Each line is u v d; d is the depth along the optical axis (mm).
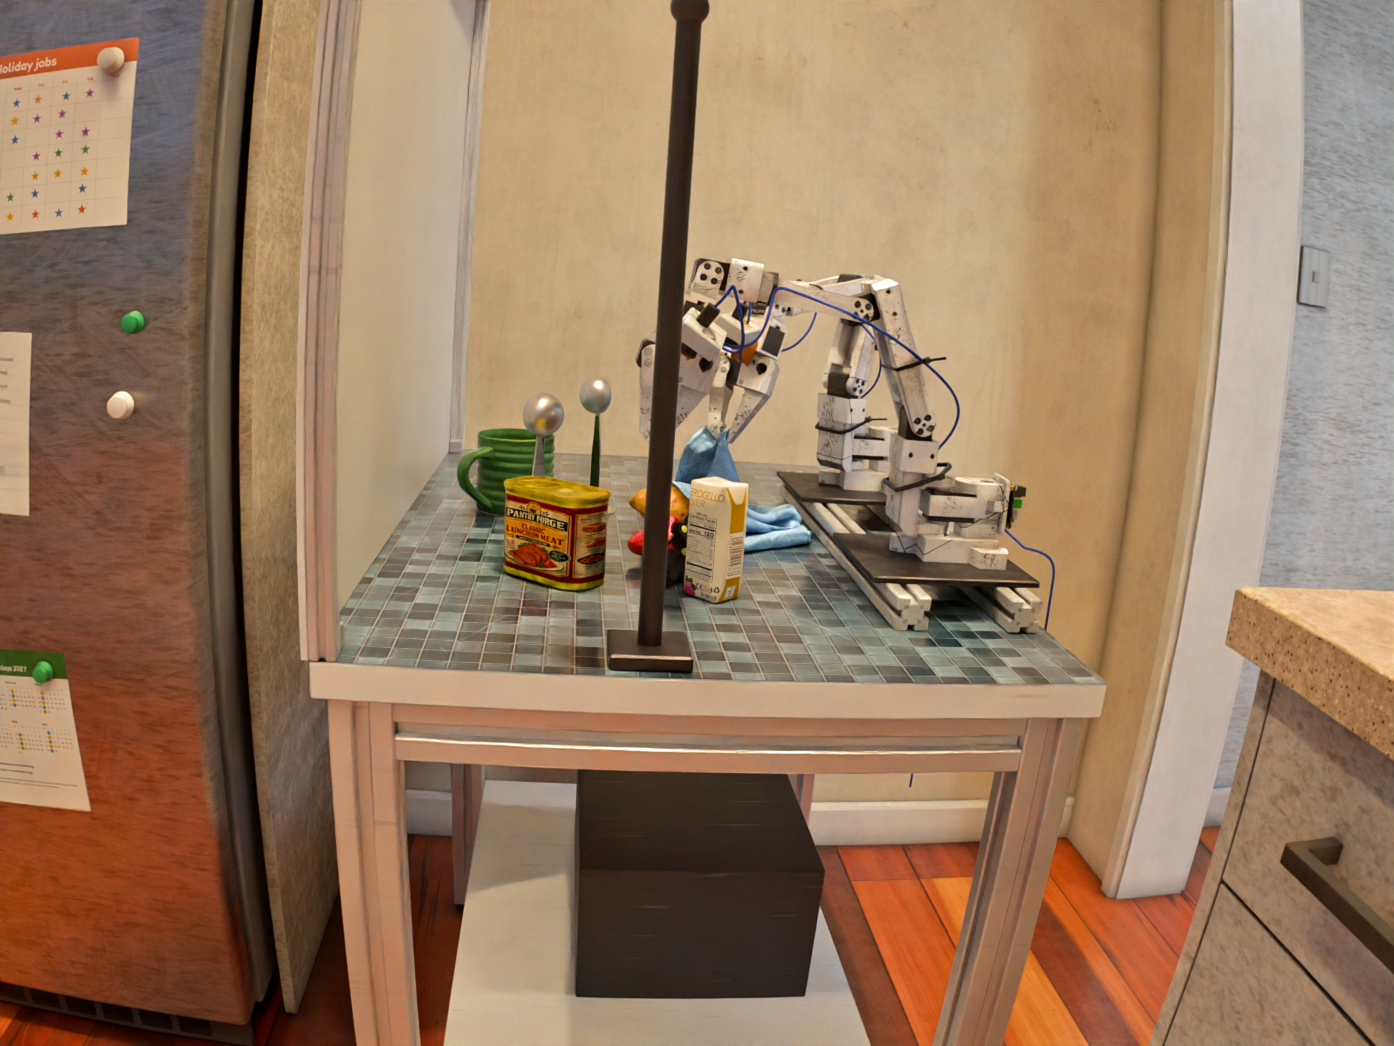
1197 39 1626
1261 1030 571
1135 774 1845
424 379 1304
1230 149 1561
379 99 864
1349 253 1882
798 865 1207
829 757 816
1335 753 544
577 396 1859
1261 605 602
